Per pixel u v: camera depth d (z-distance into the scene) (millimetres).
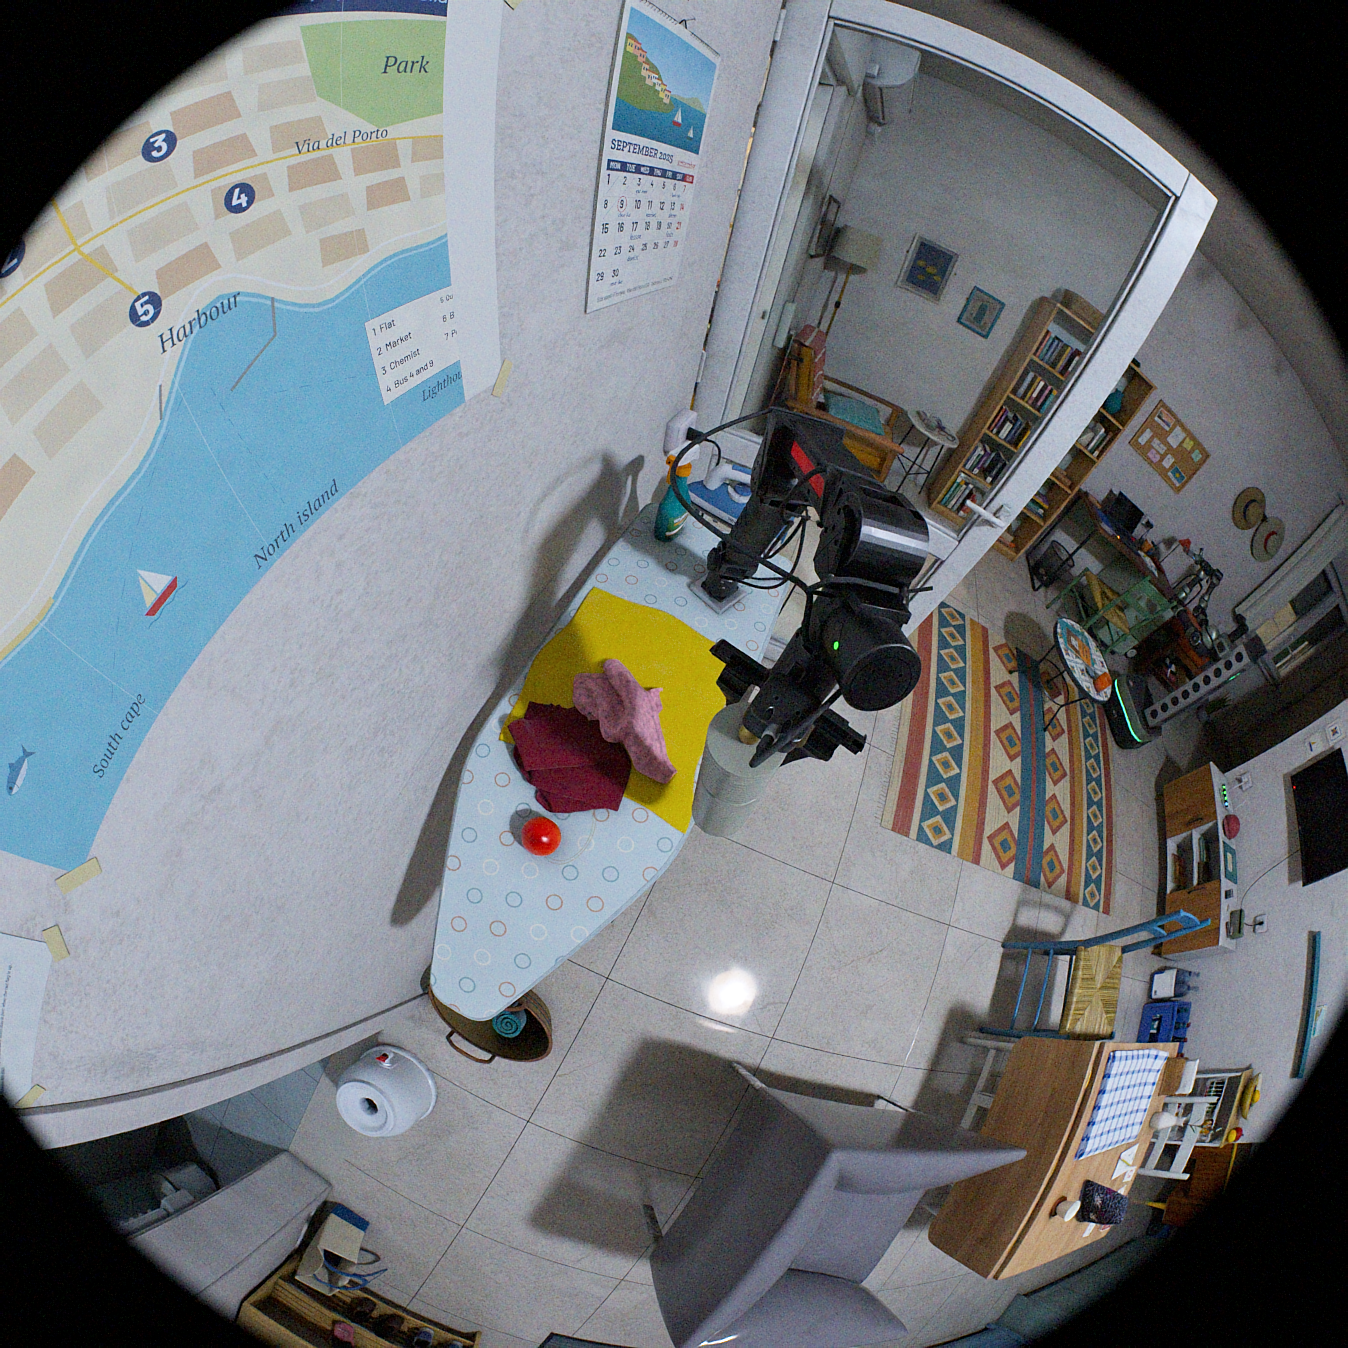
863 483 314
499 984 521
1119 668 2339
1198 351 799
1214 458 1155
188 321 103
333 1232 433
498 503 529
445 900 567
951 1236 412
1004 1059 1091
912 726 1811
